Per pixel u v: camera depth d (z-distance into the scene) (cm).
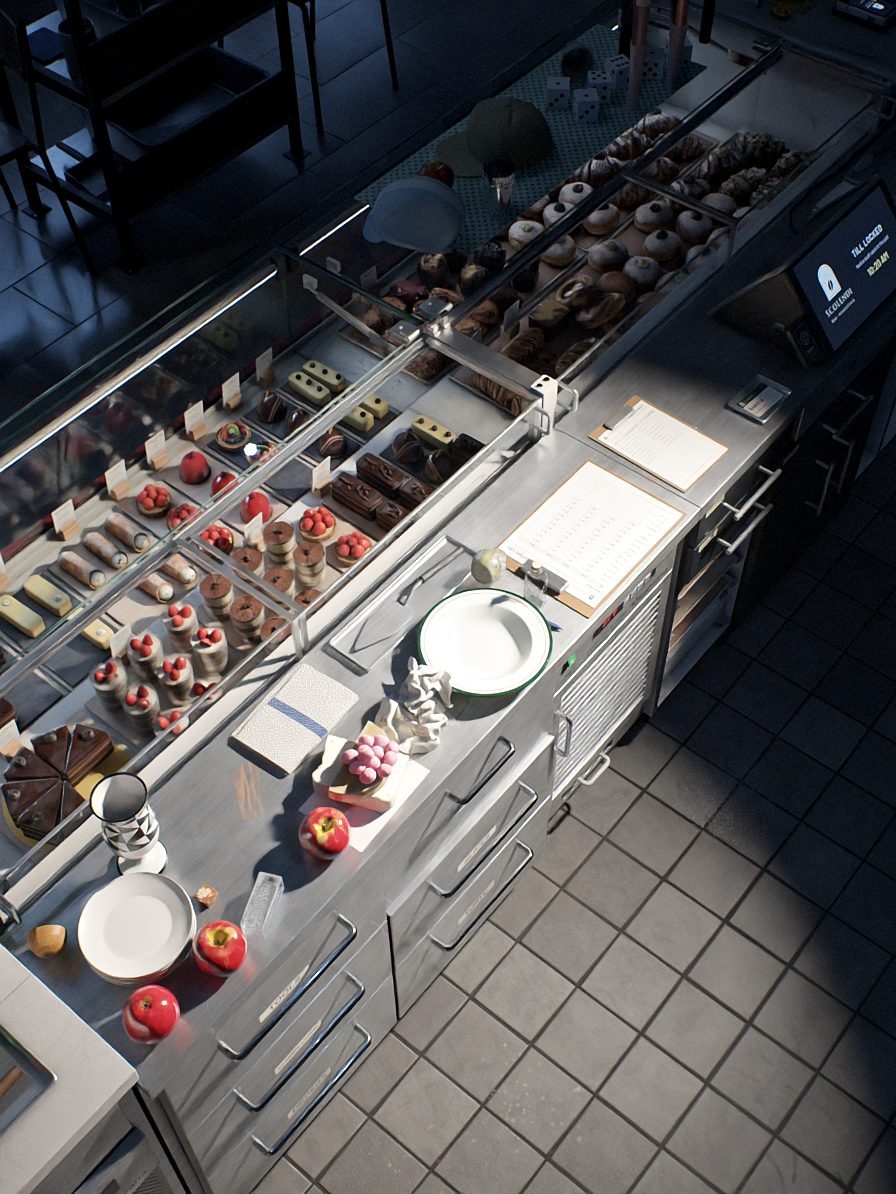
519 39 507.7
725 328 285.9
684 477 259.5
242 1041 209.5
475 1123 266.4
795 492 305.0
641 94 324.2
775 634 338.1
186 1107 205.1
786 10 346.5
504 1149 263.3
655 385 275.7
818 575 349.3
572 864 300.3
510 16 517.8
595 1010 280.0
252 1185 247.5
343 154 464.7
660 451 263.8
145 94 455.2
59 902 208.0
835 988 282.1
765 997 281.3
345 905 215.1
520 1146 263.6
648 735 320.5
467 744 224.2
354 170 458.9
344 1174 260.9
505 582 245.0
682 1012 279.4
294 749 222.5
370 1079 272.1
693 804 309.1
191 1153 219.0
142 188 415.3
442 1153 263.2
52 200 451.2
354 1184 259.8
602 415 270.6
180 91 459.6
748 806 308.5
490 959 287.1
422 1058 274.4
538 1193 258.5
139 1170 207.7
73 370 400.5
